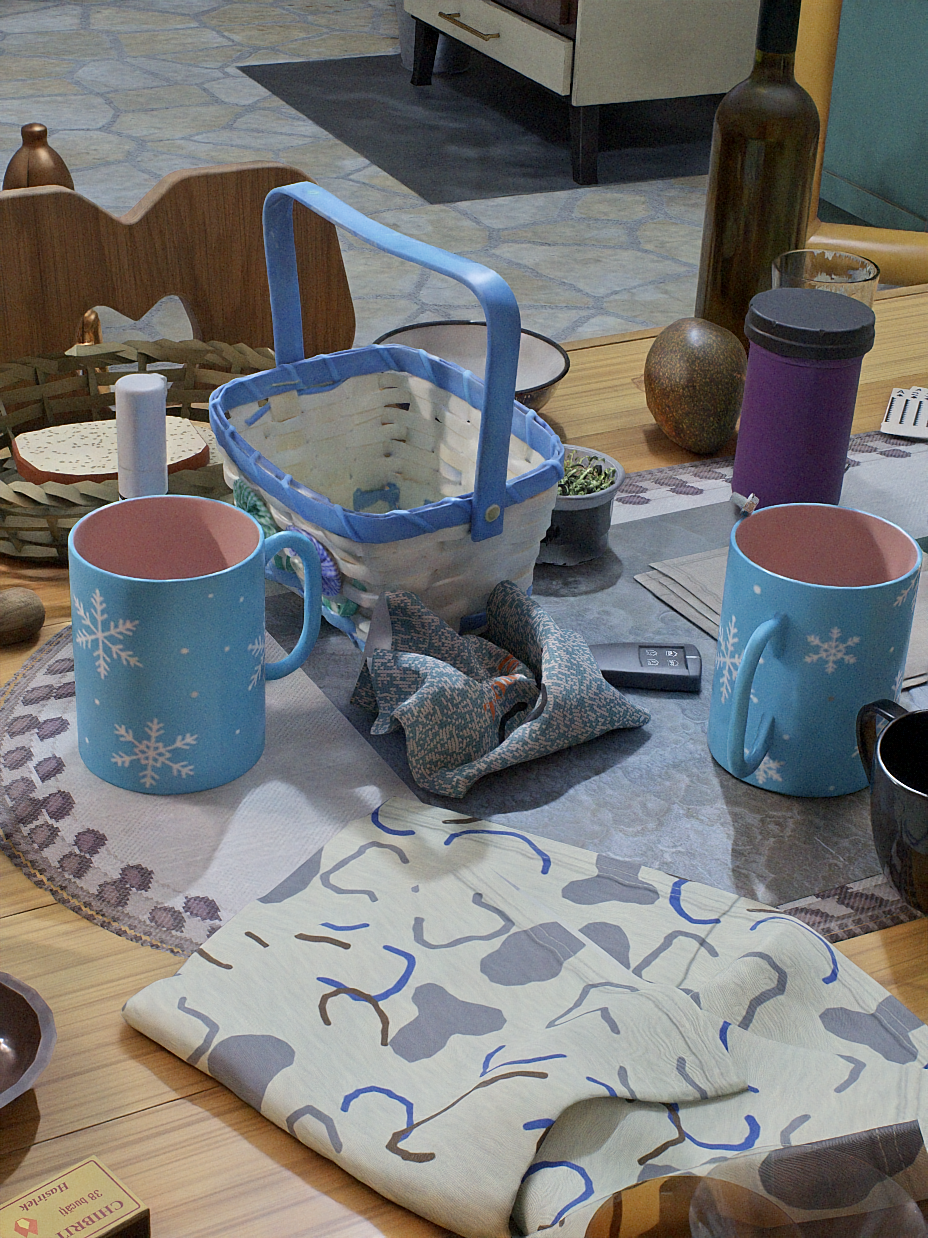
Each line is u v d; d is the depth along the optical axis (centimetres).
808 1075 87.2
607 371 156.8
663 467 141.7
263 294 152.4
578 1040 84.3
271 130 479.2
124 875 98.6
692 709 113.9
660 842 102.7
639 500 137.0
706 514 135.4
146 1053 87.9
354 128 482.0
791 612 102.0
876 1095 86.1
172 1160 82.5
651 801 105.8
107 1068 87.0
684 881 99.3
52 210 142.6
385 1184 80.1
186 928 95.2
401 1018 89.3
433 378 123.7
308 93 506.9
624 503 136.5
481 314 380.9
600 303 388.6
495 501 110.6
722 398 141.6
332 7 589.2
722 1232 73.4
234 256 150.4
